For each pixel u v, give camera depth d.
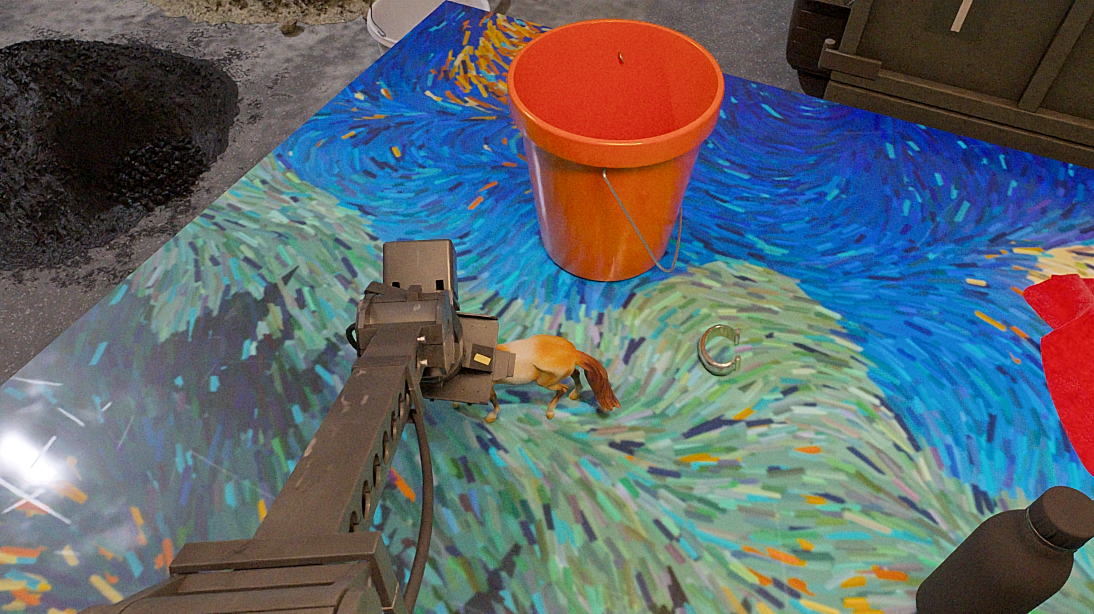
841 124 1.304
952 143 1.269
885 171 1.224
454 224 1.151
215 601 0.227
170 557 0.822
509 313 1.038
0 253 2.147
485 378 0.762
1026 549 0.623
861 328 1.019
